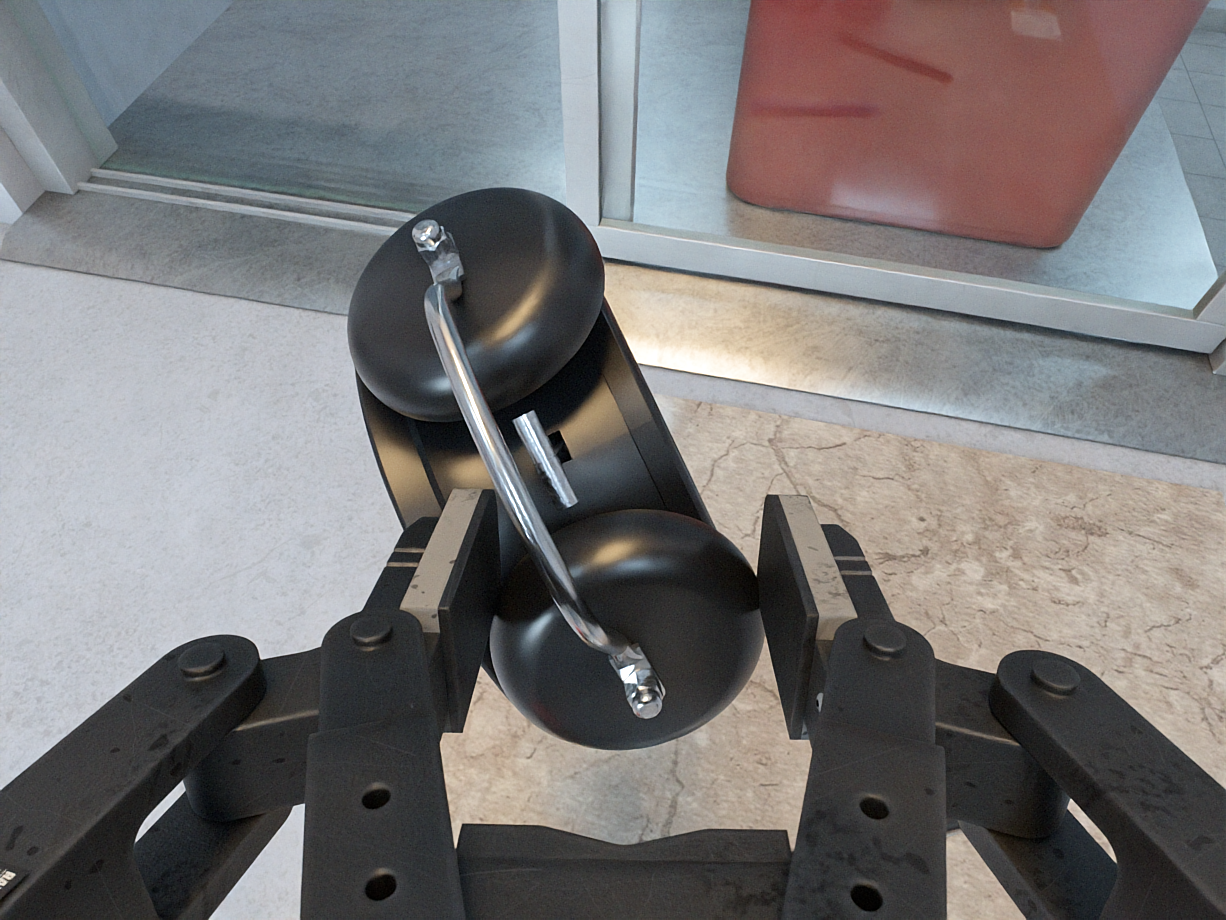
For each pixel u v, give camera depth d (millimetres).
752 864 70
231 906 387
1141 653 468
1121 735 83
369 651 94
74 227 649
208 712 85
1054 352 591
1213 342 575
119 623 470
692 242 600
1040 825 93
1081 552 506
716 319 602
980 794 93
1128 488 535
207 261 628
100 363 584
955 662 463
